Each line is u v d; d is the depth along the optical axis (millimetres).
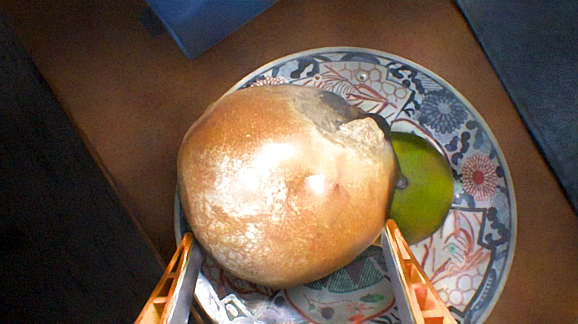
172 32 333
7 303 1247
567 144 359
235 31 399
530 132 366
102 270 1253
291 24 398
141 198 373
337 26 395
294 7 401
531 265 346
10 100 1375
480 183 315
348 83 337
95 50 403
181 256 174
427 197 242
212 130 150
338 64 336
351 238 154
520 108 367
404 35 390
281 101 150
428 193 242
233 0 345
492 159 314
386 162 156
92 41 405
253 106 149
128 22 407
